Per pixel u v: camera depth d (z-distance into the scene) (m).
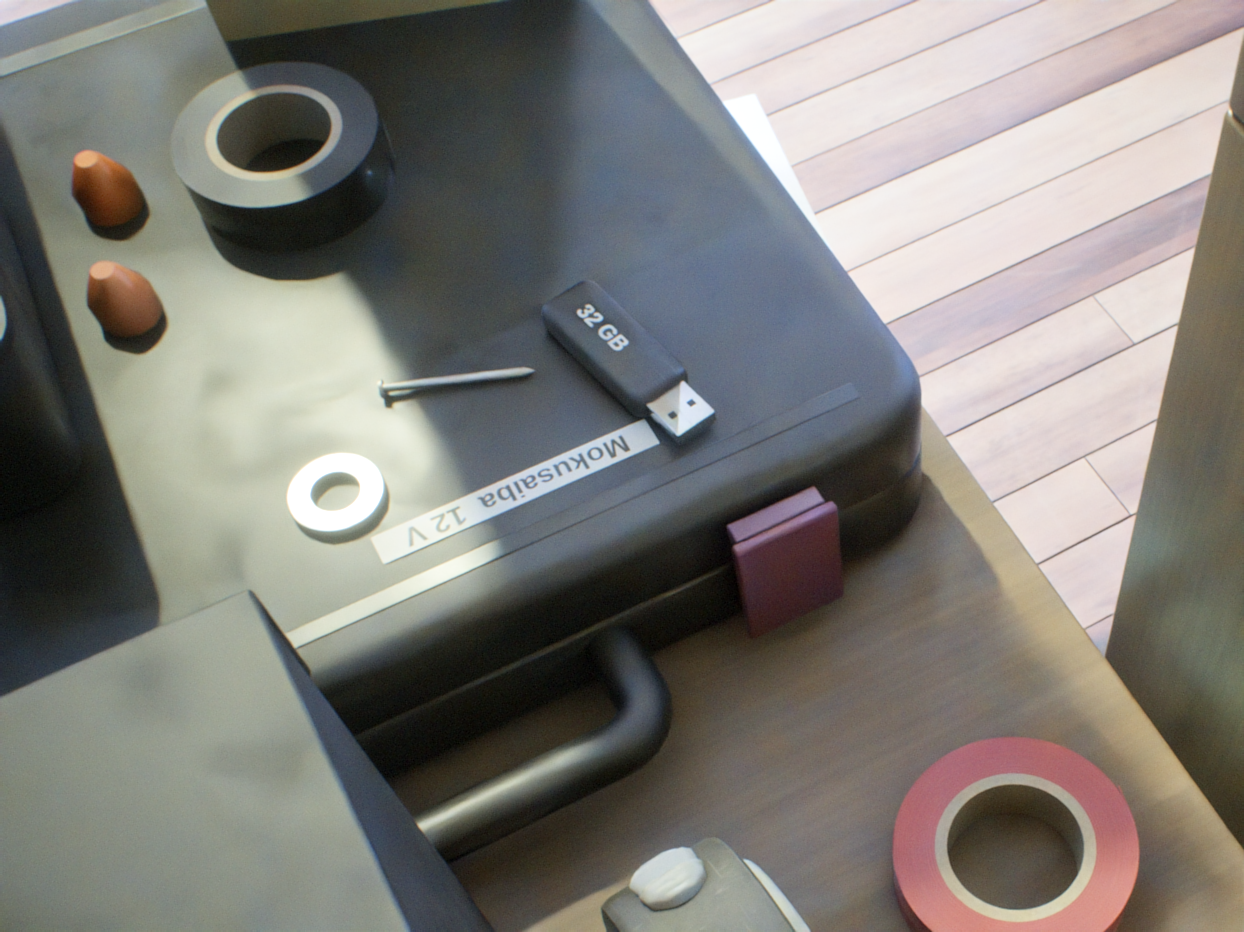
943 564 0.462
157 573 0.391
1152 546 0.524
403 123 0.462
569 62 0.474
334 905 0.241
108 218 0.440
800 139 1.350
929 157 1.341
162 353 0.422
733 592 0.437
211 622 0.264
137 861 0.244
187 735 0.254
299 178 0.429
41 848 0.245
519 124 0.462
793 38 1.407
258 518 0.398
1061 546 1.162
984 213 1.312
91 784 0.250
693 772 0.431
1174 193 1.324
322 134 0.456
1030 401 1.223
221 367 0.420
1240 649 0.503
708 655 0.447
